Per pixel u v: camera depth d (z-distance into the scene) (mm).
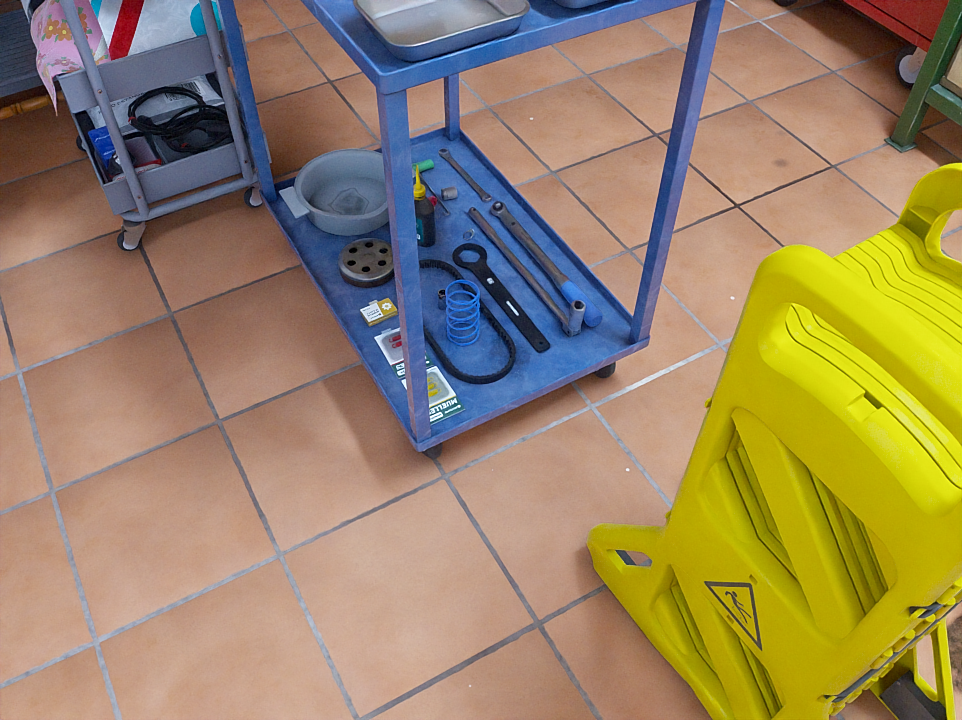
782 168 2031
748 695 1113
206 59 1632
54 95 1552
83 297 1751
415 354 1192
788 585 930
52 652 1279
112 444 1522
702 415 1569
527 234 1662
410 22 949
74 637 1295
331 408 1575
